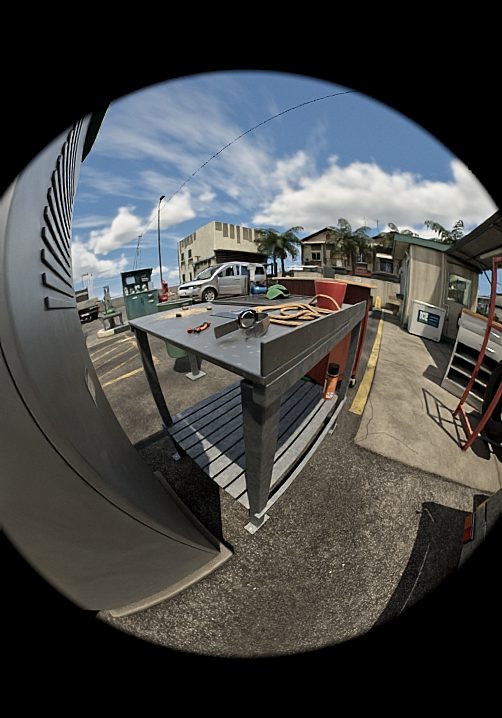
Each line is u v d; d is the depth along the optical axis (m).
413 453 0.677
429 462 0.571
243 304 0.612
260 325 0.276
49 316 0.091
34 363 0.052
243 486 0.499
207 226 13.828
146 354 0.604
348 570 0.264
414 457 0.650
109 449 0.164
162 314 0.581
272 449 0.275
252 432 0.245
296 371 0.222
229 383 1.572
